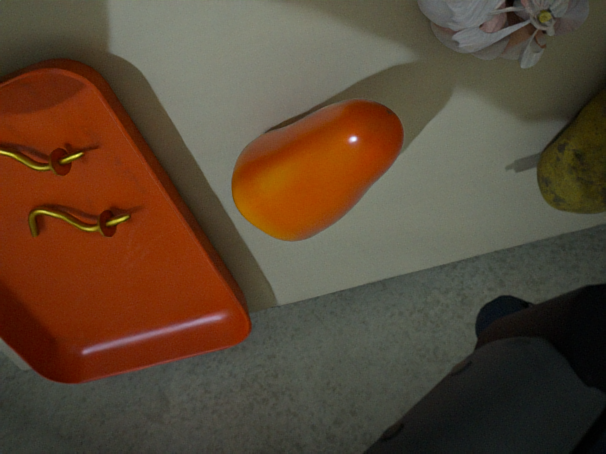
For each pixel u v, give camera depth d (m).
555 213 0.253
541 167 0.222
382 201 0.250
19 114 0.225
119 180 0.242
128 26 0.208
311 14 0.204
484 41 0.172
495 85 0.219
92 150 0.234
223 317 0.282
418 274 0.287
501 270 0.271
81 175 0.241
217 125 0.230
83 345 0.299
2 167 0.239
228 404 0.268
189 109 0.226
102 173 0.240
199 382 0.284
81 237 0.260
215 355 0.294
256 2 0.202
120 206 0.250
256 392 0.268
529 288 0.258
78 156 0.222
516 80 0.217
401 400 0.239
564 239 0.272
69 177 0.241
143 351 0.288
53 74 0.214
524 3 0.165
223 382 0.279
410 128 0.230
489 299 0.261
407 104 0.224
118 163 0.237
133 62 0.215
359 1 0.201
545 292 0.254
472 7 0.169
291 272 0.275
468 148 0.235
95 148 0.233
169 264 0.268
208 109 0.226
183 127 0.231
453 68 0.215
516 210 0.252
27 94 0.220
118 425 0.282
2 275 0.273
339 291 0.297
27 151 0.234
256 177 0.198
